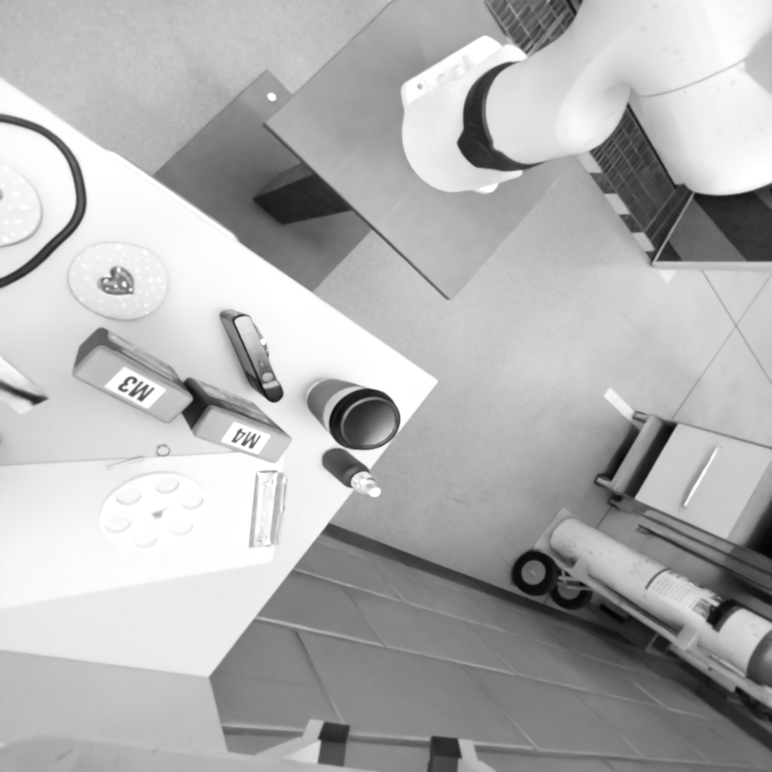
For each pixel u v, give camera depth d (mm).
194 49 1091
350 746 602
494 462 1903
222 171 1170
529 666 1288
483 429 1829
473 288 1641
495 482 1935
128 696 458
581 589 2134
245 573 531
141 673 493
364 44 560
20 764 120
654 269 2083
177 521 477
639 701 1560
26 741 130
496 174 600
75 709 416
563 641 1779
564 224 1767
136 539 462
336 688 706
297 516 545
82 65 1005
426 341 1603
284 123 540
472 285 1636
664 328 2226
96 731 407
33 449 404
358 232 1379
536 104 449
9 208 346
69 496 424
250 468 500
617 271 1971
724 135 365
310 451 533
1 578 415
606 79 389
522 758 808
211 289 441
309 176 890
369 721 674
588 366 2032
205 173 1153
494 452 1889
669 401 2399
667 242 2034
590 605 2314
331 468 516
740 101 343
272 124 534
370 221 620
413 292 1532
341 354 521
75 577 444
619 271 1977
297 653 738
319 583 1047
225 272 443
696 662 2106
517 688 1092
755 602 3672
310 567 1113
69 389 406
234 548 514
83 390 411
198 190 1155
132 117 1067
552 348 1899
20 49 954
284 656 711
